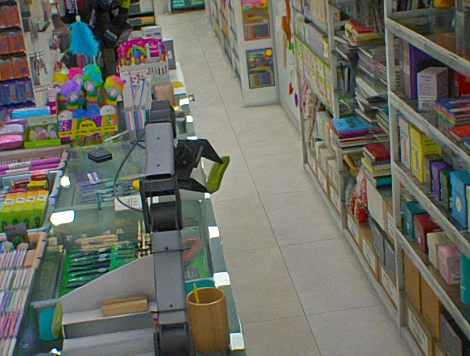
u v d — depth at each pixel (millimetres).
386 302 3929
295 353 3686
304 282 4302
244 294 4247
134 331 2050
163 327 1817
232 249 4767
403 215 3555
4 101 6278
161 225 1859
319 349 3696
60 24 10852
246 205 5370
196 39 10985
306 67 5315
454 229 2789
